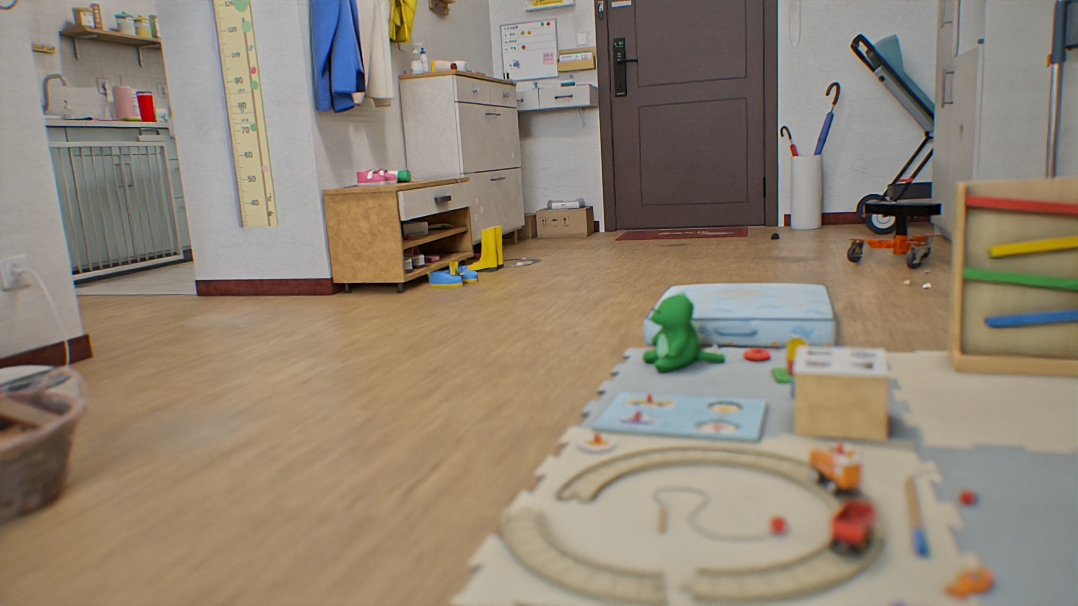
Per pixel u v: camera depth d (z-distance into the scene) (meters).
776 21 4.508
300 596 0.978
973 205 1.647
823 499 1.125
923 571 0.928
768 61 4.564
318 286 3.257
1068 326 1.680
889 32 4.356
